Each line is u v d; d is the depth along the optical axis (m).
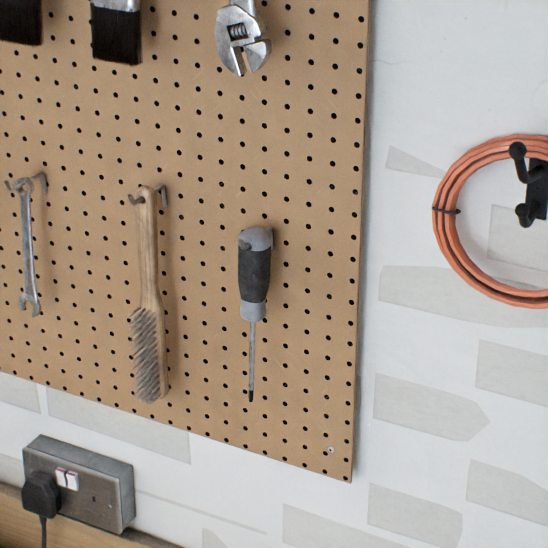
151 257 1.429
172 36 1.346
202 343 1.508
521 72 1.211
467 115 1.255
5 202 1.559
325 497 1.554
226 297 1.462
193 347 1.517
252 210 1.393
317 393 1.459
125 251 1.503
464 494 1.454
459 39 1.226
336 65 1.271
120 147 1.441
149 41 1.362
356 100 1.277
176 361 1.539
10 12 1.364
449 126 1.269
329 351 1.426
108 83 1.411
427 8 1.228
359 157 1.303
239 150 1.368
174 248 1.466
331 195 1.338
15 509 1.796
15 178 1.534
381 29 1.259
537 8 1.178
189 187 1.420
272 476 1.580
